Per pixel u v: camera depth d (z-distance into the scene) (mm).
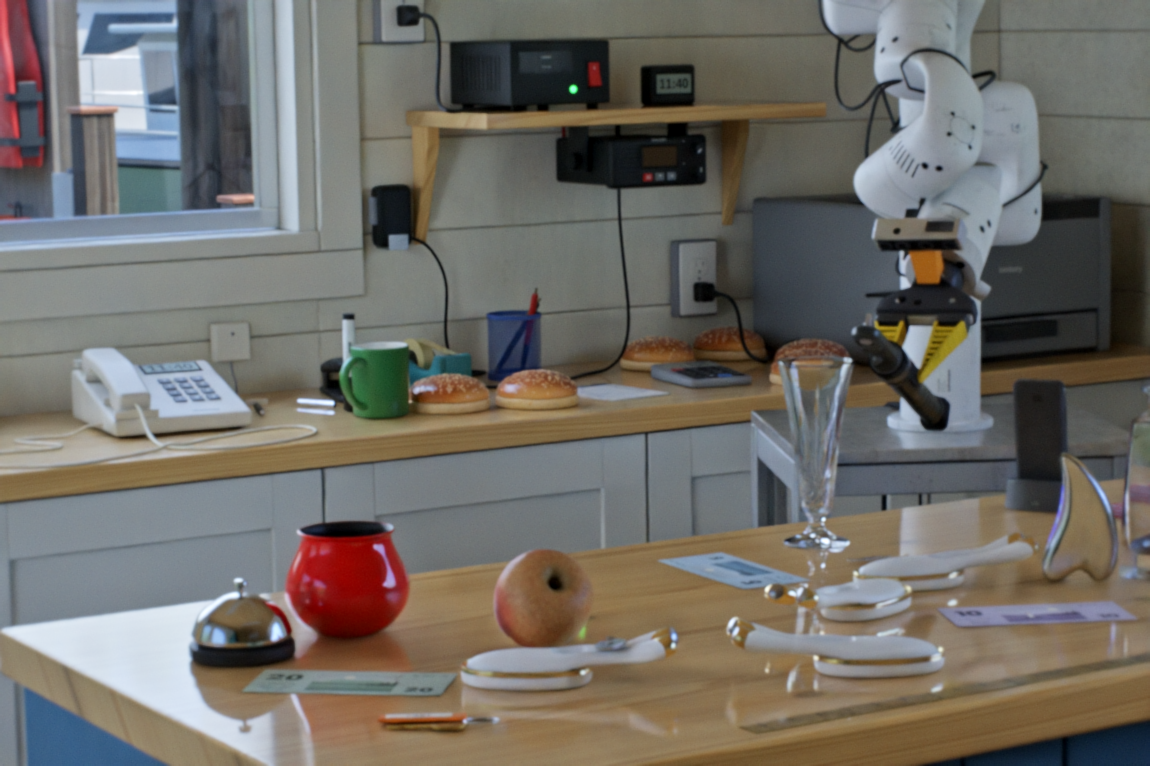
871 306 4143
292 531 3520
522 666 2052
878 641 2088
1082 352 4294
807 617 2290
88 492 3347
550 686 2049
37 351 3798
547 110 3974
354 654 2180
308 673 2116
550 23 4181
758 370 4144
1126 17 4392
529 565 2158
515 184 4178
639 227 4306
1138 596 2354
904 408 3312
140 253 3851
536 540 3728
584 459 3747
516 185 4179
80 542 3367
